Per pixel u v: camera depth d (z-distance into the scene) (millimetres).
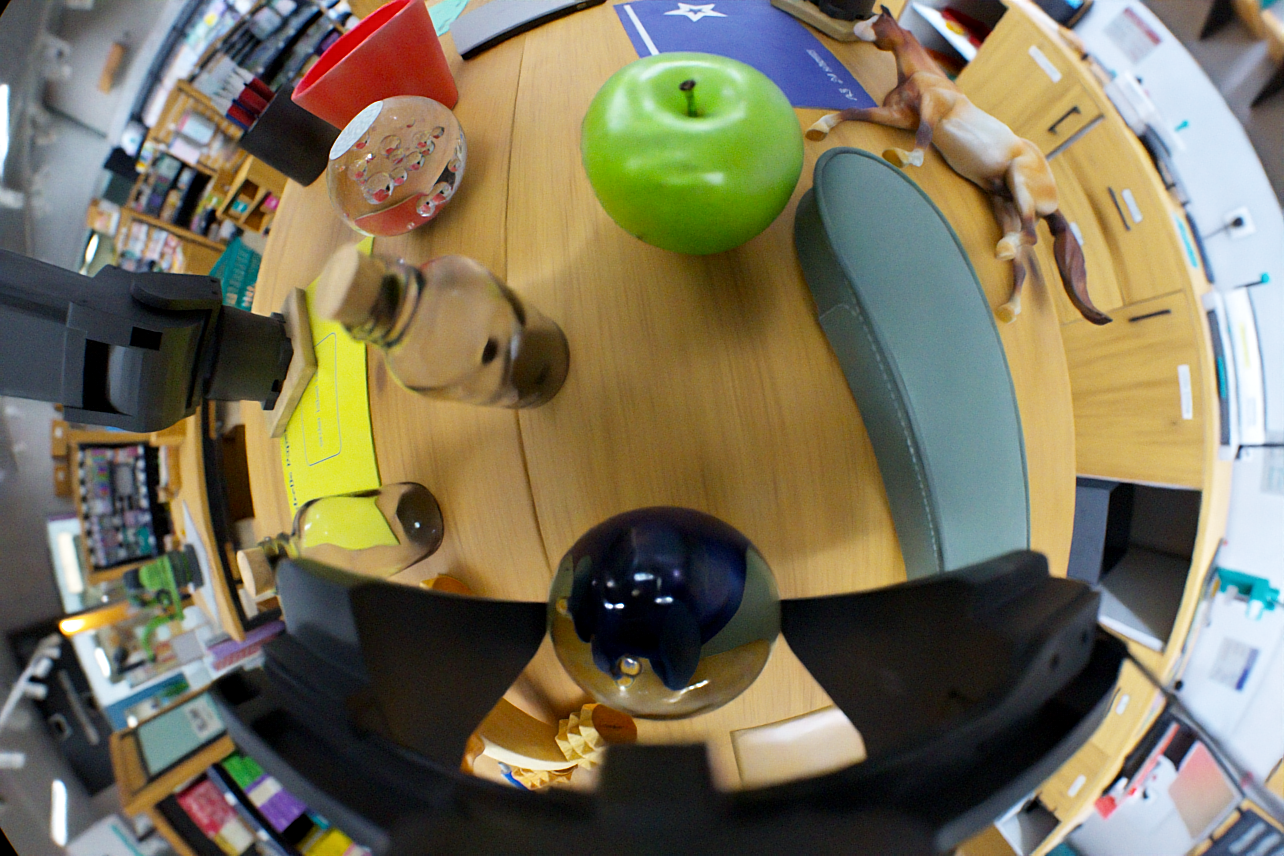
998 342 92
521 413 140
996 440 88
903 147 132
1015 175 87
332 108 76
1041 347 125
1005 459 88
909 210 92
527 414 140
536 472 139
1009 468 88
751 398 135
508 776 129
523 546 139
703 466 136
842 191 95
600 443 138
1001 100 391
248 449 157
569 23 147
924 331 91
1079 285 83
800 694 131
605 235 140
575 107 143
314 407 146
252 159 652
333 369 145
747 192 83
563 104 143
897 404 99
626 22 141
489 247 143
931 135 101
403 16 56
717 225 94
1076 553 543
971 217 129
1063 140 276
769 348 135
